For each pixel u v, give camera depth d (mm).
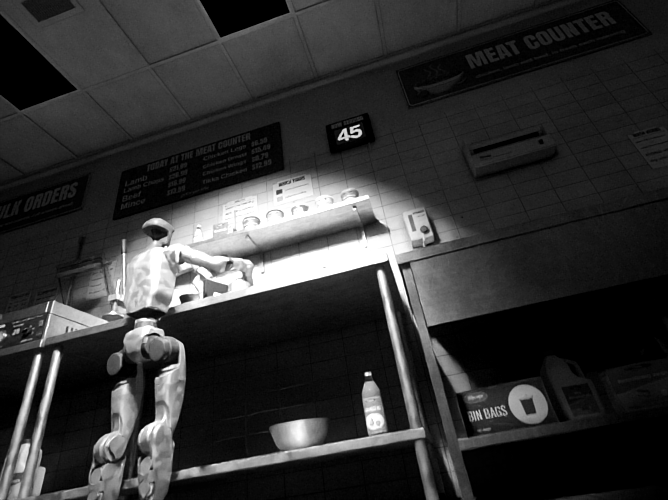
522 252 1486
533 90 2674
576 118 2474
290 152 3011
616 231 1432
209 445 2085
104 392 2412
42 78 2994
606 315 1736
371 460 1850
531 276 1434
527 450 1711
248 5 2750
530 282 1424
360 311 2025
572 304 1595
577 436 1688
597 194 2194
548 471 1656
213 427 2127
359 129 2852
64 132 3450
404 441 1279
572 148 2377
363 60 3257
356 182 2692
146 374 2396
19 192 3719
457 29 3127
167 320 1775
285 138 3103
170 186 3163
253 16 2819
